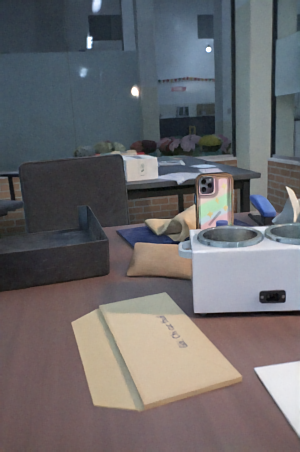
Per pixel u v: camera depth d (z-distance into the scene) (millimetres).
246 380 406
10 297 646
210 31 21784
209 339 486
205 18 21578
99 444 335
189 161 2711
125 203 1657
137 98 10487
